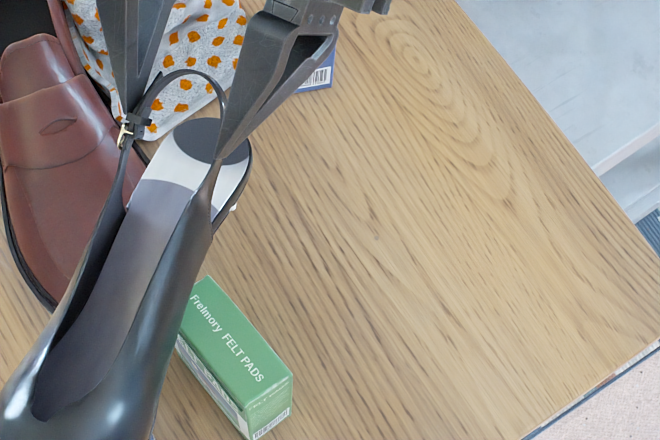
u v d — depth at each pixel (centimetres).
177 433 59.0
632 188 132.7
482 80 69.2
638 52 92.2
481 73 69.5
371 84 68.8
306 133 67.2
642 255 64.4
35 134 58.5
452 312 62.5
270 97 45.4
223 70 67.7
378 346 61.5
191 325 51.5
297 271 63.3
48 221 58.8
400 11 71.3
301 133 67.2
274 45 41.4
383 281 63.2
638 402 136.7
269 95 45.4
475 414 60.0
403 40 70.3
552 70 90.9
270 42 41.5
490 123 67.9
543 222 65.1
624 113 89.4
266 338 61.6
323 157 66.5
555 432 134.8
